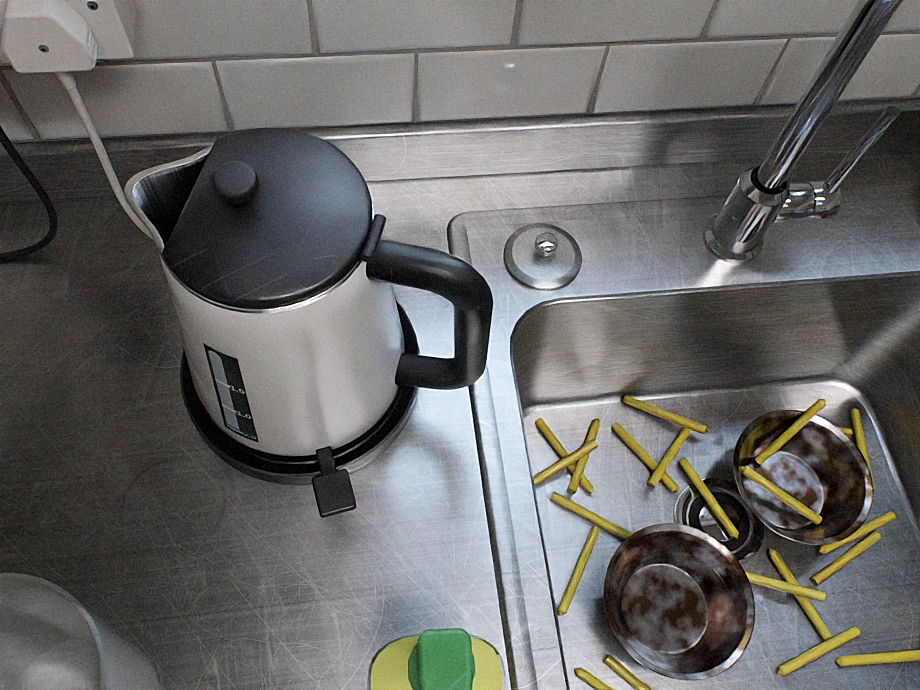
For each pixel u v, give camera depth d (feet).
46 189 2.251
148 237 2.261
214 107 2.107
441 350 2.157
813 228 2.418
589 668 2.403
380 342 1.709
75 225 2.263
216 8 1.843
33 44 1.587
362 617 1.832
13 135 2.110
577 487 2.596
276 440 1.810
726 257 2.326
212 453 1.985
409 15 1.929
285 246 1.402
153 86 2.020
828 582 2.568
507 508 1.960
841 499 2.626
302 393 1.642
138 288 2.184
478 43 2.034
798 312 2.475
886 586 2.575
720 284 2.304
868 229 2.430
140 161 2.200
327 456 1.863
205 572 1.855
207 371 1.648
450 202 2.384
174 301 1.523
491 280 2.259
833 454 2.671
